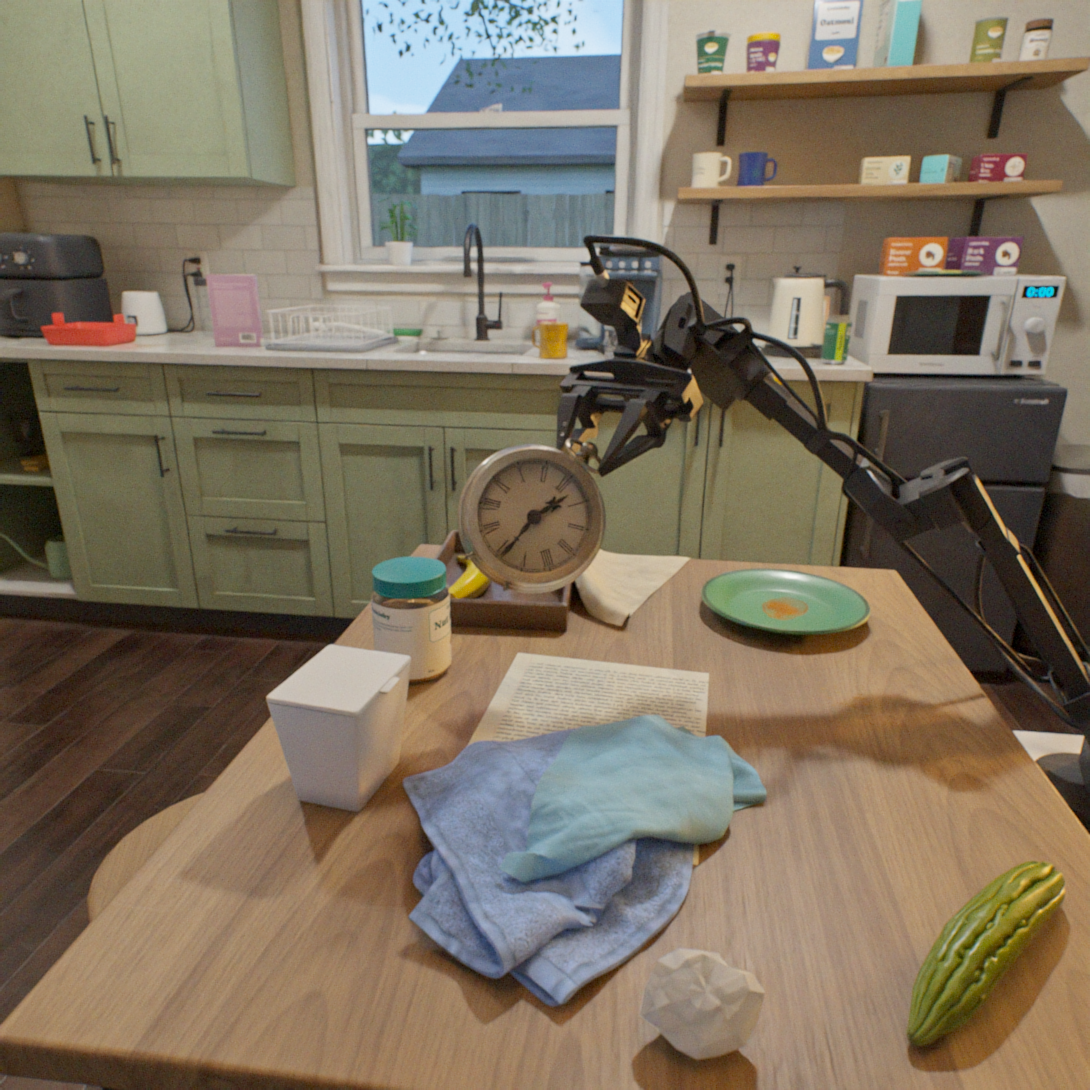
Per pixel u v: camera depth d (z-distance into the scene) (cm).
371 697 62.8
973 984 47.5
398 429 234.0
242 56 238.8
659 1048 46.4
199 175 247.1
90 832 178.1
